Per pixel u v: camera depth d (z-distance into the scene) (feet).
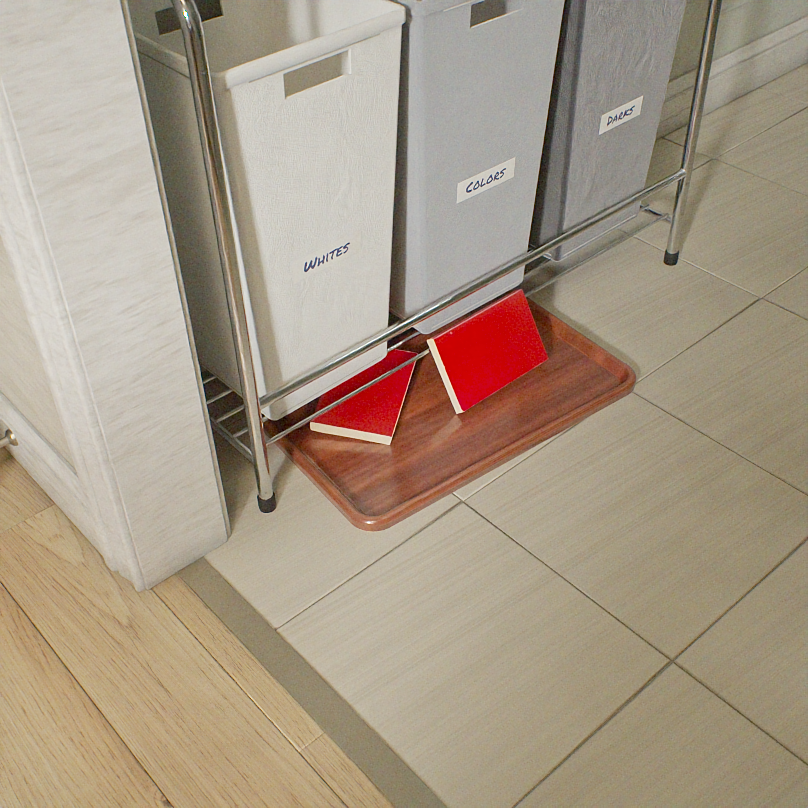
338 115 3.745
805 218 6.109
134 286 3.350
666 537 4.257
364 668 3.806
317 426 4.712
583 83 4.634
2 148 2.921
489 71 4.173
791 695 3.690
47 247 3.092
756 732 3.583
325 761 3.529
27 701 3.738
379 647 3.875
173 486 3.914
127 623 3.986
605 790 3.432
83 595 4.094
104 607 4.047
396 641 3.894
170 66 3.463
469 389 4.827
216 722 3.653
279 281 3.975
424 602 4.030
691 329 5.323
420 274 4.610
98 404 3.484
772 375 5.029
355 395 4.838
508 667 3.797
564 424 4.725
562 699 3.692
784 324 5.336
